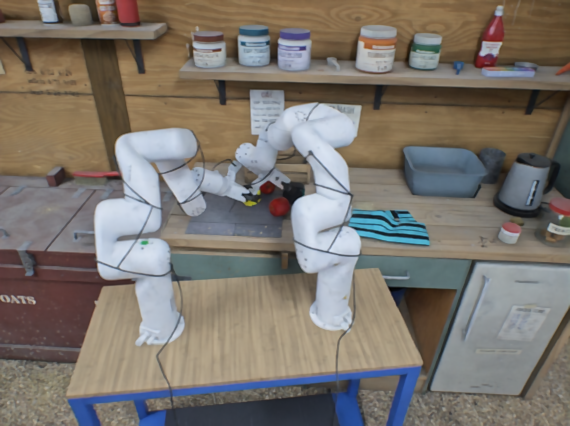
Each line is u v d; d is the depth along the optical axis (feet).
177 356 3.669
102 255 3.257
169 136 3.489
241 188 4.947
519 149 6.221
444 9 5.241
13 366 6.784
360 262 4.959
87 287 5.715
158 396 3.489
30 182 6.756
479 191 5.935
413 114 6.013
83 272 5.476
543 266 4.941
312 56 5.642
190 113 6.184
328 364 3.620
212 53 5.075
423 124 6.087
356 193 5.842
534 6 5.166
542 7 5.167
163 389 3.435
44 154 6.696
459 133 6.133
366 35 4.911
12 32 5.085
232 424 5.180
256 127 6.234
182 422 5.192
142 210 3.327
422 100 5.893
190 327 3.945
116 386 3.413
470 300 5.263
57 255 5.419
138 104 6.149
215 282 4.468
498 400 6.387
